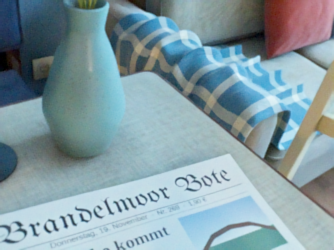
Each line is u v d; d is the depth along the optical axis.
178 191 0.415
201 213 0.397
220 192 0.423
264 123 0.867
